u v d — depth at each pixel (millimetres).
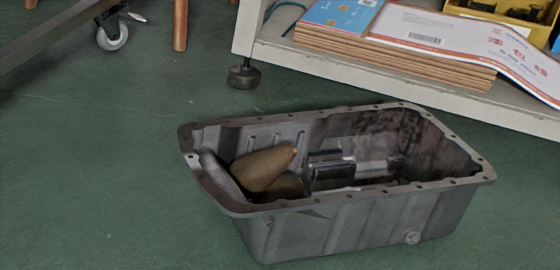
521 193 1123
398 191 898
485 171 945
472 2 1455
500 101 1160
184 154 945
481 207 1088
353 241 955
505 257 994
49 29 1191
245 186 971
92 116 1255
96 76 1380
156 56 1464
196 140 1008
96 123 1236
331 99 1348
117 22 1423
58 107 1275
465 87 1191
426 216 960
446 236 1026
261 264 958
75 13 1251
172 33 1562
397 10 1344
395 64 1228
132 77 1383
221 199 867
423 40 1235
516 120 1147
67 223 1010
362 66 1243
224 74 1412
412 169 1101
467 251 1001
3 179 1089
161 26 1590
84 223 1011
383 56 1234
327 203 873
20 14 1608
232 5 1712
